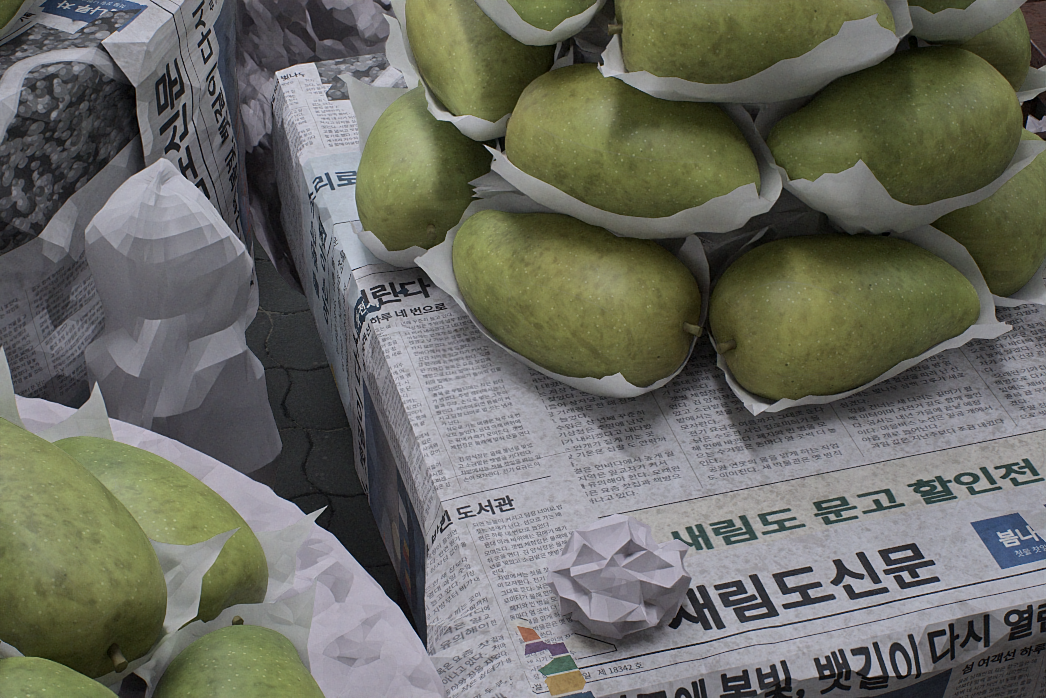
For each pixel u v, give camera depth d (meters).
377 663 0.992
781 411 1.177
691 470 1.136
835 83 1.142
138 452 1.002
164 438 1.123
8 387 0.939
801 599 1.057
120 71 1.338
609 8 1.197
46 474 0.866
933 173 1.121
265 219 1.821
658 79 1.076
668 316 1.138
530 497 1.115
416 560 1.191
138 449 1.009
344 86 1.454
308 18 1.637
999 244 1.207
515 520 1.101
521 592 1.055
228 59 1.479
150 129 1.365
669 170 1.103
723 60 1.072
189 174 1.430
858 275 1.143
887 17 1.082
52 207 1.320
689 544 1.089
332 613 1.019
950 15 1.115
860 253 1.154
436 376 1.195
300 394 2.297
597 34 1.197
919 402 1.185
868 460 1.144
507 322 1.164
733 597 1.058
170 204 1.236
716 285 1.166
